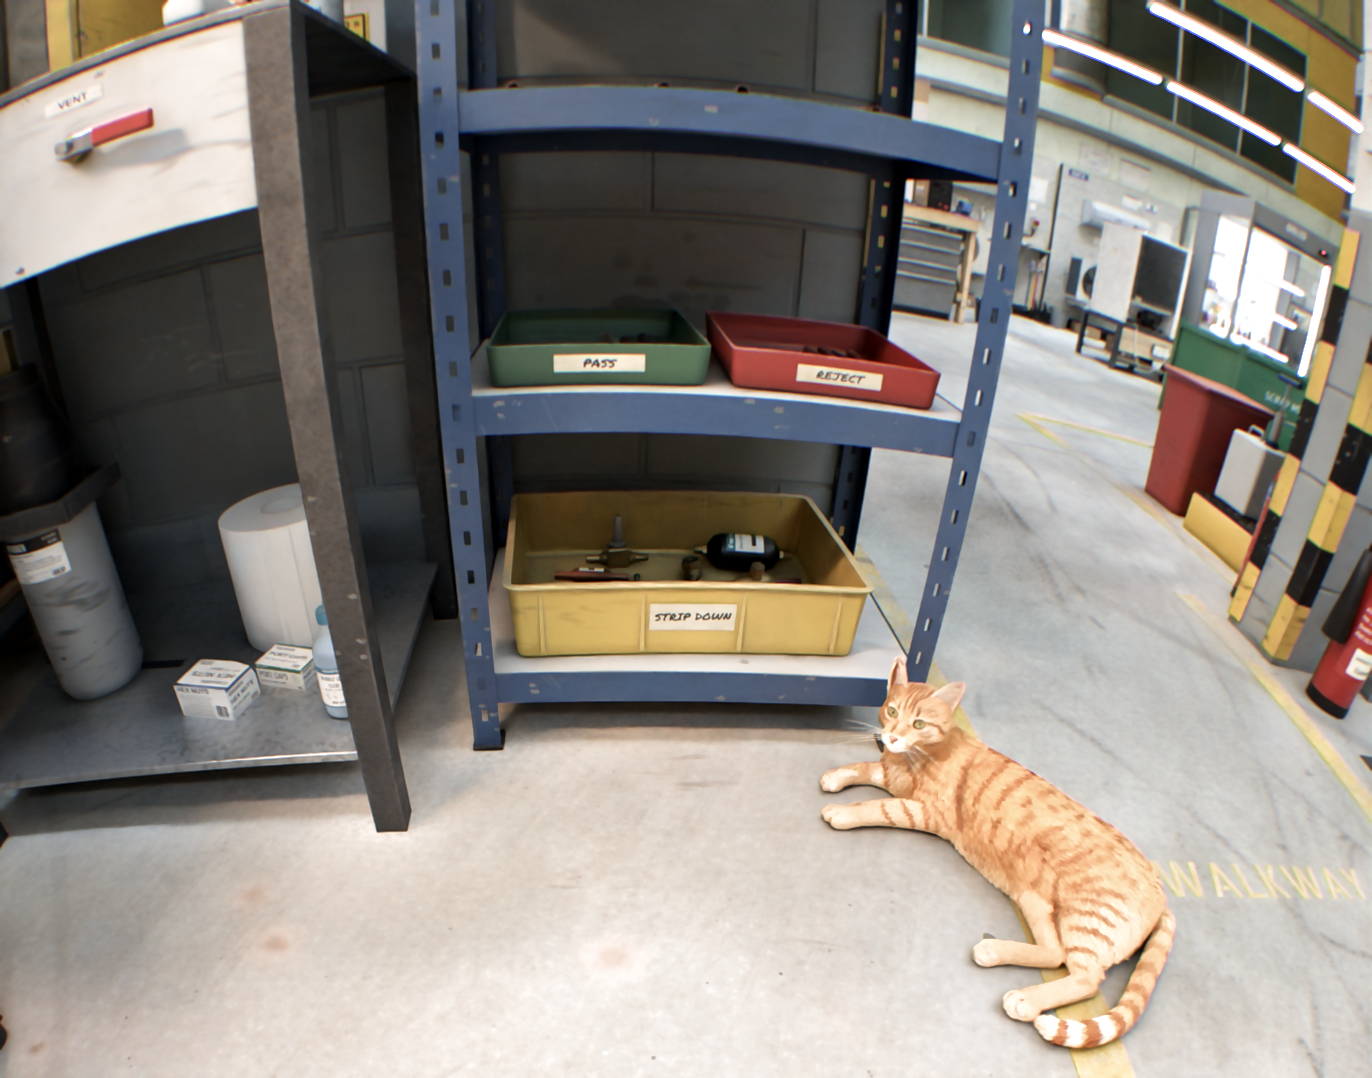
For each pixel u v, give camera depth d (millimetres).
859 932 897
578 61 685
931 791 966
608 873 953
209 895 934
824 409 745
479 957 874
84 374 980
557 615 985
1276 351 4074
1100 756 1129
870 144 508
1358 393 909
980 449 761
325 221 858
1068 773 1096
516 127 509
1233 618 1517
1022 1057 788
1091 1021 778
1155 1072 768
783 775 1070
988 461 2144
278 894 934
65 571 875
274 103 374
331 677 920
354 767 1084
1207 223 3463
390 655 1065
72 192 395
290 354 556
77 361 959
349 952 878
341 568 726
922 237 4424
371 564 1265
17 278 444
